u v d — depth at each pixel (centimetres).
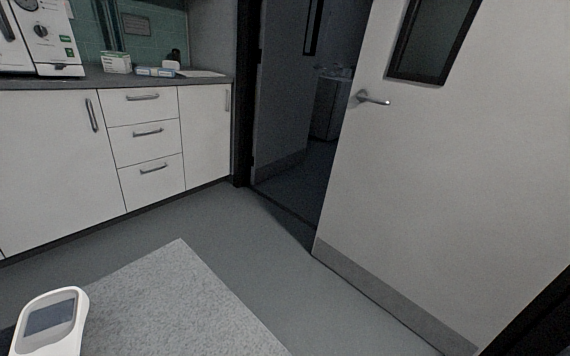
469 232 91.0
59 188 124.6
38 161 114.6
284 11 170.0
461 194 89.2
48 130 112.8
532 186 76.4
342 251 136.5
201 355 22.3
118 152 138.4
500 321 93.1
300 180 240.4
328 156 301.5
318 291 133.3
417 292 112.2
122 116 132.7
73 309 20.7
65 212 130.8
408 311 118.1
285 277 139.0
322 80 316.9
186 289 27.7
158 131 151.1
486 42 74.3
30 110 106.3
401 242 110.5
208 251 149.4
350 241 130.6
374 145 106.6
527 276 83.7
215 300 27.0
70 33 107.2
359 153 112.6
